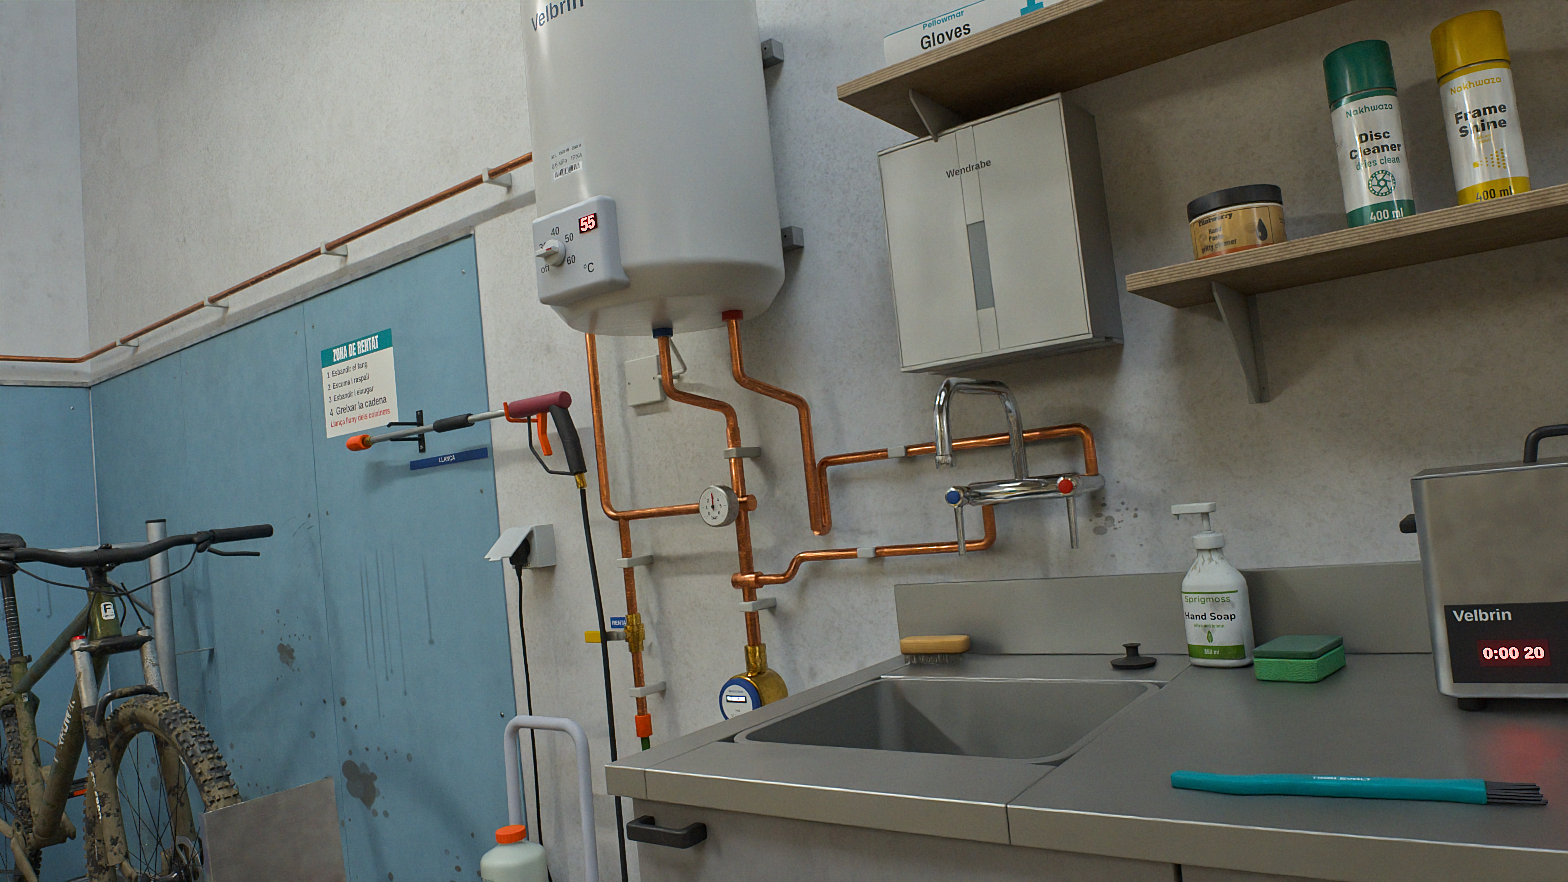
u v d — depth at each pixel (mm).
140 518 3028
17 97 3179
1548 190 857
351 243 2321
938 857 800
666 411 1744
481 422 2034
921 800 779
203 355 2761
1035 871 752
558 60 1352
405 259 2176
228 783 1779
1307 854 618
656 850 982
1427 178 1079
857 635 1521
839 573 1538
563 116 1347
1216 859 650
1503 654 810
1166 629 1237
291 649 2494
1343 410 1133
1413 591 1080
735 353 1470
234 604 2673
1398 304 1098
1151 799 713
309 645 2445
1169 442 1248
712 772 917
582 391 1867
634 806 999
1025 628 1346
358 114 2301
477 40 2040
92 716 1950
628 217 1308
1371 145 998
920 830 780
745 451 1590
